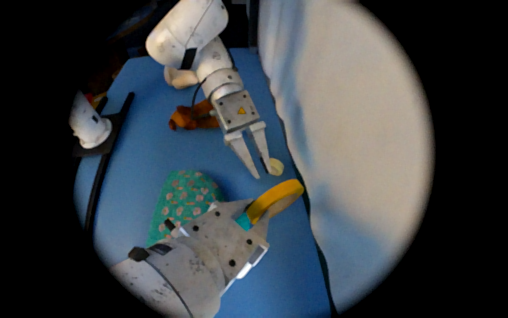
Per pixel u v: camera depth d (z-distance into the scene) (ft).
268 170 0.937
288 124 1.710
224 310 0.954
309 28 1.053
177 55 0.792
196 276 0.320
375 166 0.657
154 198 1.356
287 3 1.276
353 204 0.777
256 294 1.019
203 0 0.611
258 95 2.142
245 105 0.930
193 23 0.681
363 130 0.726
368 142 0.704
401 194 0.504
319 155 1.167
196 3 0.627
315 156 1.223
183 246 0.370
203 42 0.790
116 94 2.110
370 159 0.694
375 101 0.631
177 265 0.317
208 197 1.205
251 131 0.936
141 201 1.334
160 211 1.211
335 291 0.964
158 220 1.168
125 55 6.053
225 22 0.750
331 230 0.983
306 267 1.119
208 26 0.708
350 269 0.855
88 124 1.376
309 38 1.084
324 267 1.956
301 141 1.387
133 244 1.144
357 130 0.766
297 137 1.453
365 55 0.623
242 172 1.525
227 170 1.531
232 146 0.923
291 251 1.179
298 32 1.176
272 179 1.497
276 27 1.765
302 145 1.377
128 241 1.151
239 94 0.937
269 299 1.003
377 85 0.606
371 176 0.674
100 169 1.403
